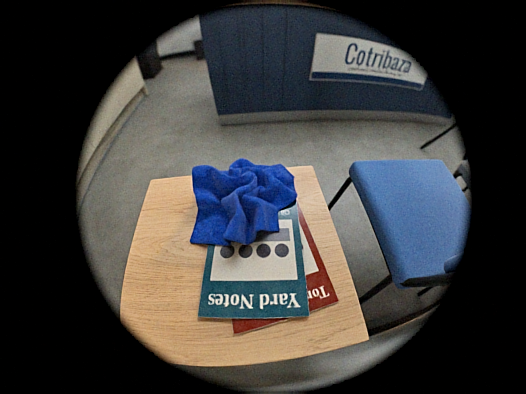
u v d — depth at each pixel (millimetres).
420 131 1556
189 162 1211
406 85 1312
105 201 1004
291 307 296
